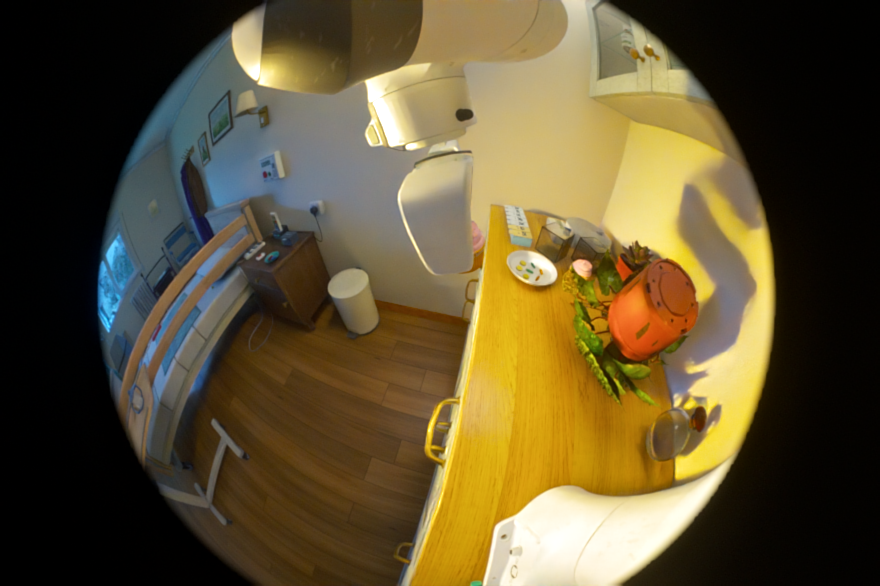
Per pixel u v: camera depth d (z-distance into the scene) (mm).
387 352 1273
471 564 105
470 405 276
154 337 337
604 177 558
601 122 410
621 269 397
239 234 1120
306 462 749
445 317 1403
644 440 182
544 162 617
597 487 156
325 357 1220
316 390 1059
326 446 838
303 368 1149
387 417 993
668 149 211
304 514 519
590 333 230
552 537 82
